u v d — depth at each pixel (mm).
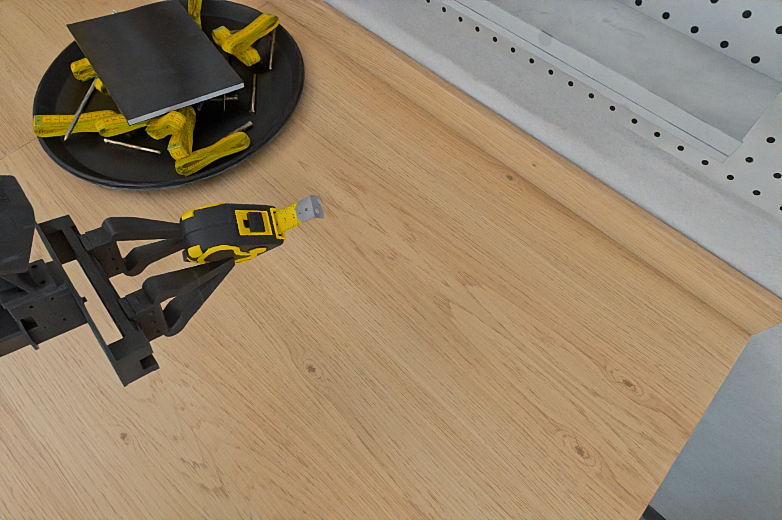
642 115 338
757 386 608
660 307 548
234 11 779
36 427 484
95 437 480
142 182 622
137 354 298
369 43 681
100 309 545
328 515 448
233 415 490
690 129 319
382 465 468
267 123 675
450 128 677
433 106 672
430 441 479
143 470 465
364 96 707
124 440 478
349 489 458
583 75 351
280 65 732
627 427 486
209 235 349
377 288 559
